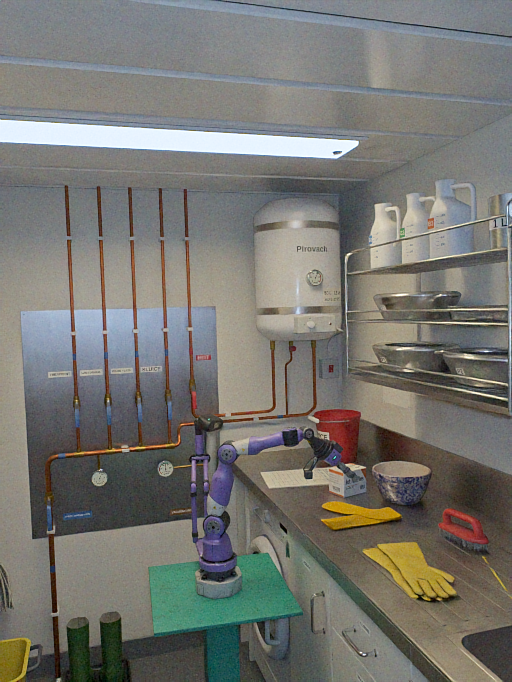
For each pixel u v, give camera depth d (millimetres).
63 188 2455
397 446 2346
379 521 1799
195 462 2150
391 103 1545
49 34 1112
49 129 1609
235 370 2706
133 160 2042
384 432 2444
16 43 1144
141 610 2635
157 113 1569
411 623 1228
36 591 2502
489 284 1790
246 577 1887
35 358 2452
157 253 2579
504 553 1558
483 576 1424
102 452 2492
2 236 2397
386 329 2417
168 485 2639
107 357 2483
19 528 2470
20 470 2460
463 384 1551
